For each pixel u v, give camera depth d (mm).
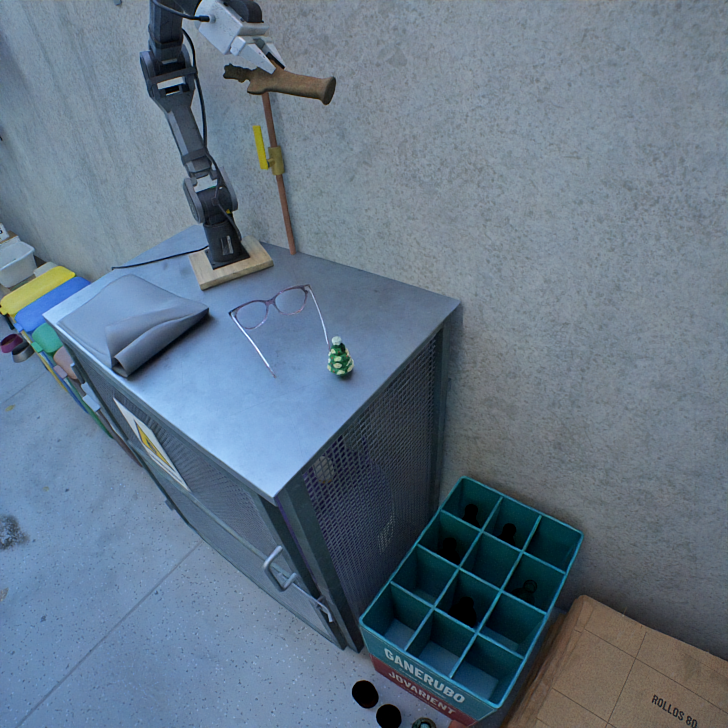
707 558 730
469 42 471
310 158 742
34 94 1217
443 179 624
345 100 627
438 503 1180
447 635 835
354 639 1042
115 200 1301
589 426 738
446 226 673
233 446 543
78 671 1087
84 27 857
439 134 580
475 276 699
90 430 1830
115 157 1138
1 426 1879
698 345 531
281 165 770
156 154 1007
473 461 1003
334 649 1155
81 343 733
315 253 892
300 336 697
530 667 1071
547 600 859
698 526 703
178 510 1358
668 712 714
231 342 699
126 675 1086
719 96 357
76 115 1131
